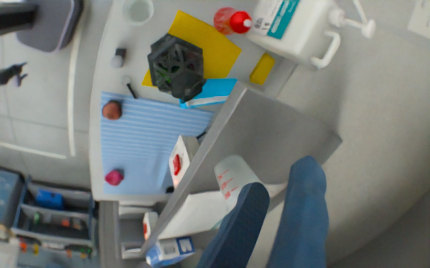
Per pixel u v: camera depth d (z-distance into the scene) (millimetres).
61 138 1323
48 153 1343
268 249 493
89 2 765
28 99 936
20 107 923
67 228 1540
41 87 953
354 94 349
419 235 79
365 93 320
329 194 373
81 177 1743
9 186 993
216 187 316
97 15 855
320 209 52
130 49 387
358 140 330
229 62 516
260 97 202
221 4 385
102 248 868
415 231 94
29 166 1302
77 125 1326
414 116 191
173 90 251
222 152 247
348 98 366
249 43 493
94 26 897
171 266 1004
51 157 1389
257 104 208
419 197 149
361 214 276
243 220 86
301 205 53
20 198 1159
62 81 1028
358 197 298
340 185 352
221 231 82
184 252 445
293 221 50
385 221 211
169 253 420
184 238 490
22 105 927
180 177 309
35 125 1102
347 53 365
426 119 160
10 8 267
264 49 524
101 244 889
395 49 224
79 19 784
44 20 543
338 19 231
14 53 651
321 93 445
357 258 200
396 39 215
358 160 321
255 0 398
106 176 592
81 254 1190
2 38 511
